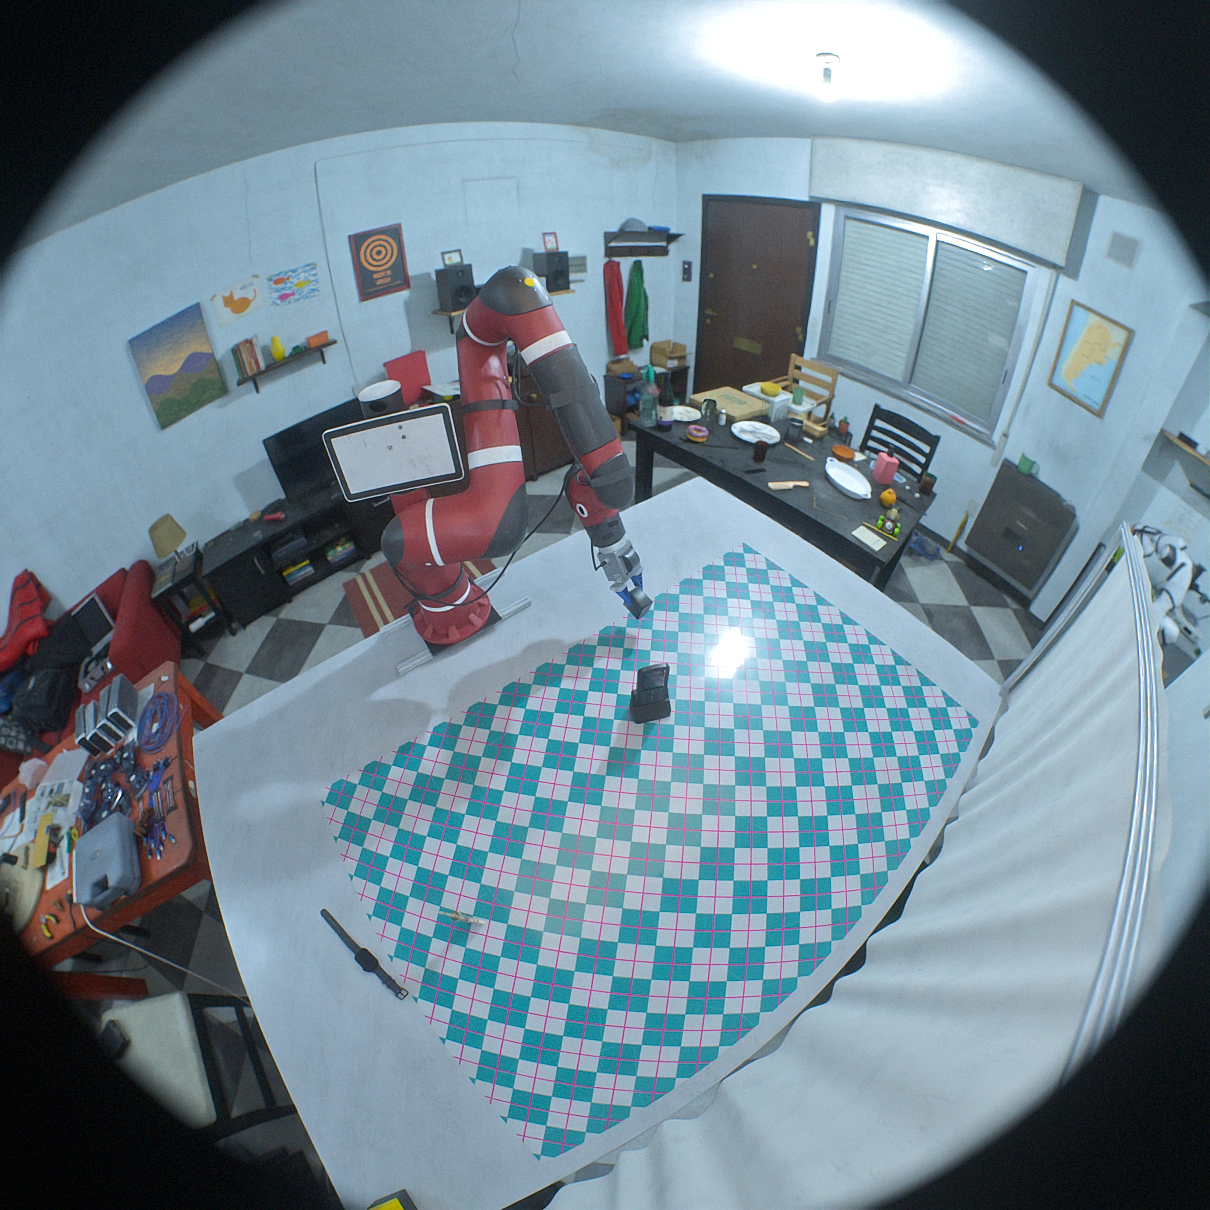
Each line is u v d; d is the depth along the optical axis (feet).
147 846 2.111
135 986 2.022
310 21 1.129
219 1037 2.110
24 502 3.173
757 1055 2.703
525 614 3.769
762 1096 0.958
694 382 12.418
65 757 2.439
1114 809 0.687
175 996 1.645
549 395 2.292
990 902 1.084
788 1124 0.685
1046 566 6.291
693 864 2.288
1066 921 0.572
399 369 7.465
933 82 1.827
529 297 2.039
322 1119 0.892
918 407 7.539
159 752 2.835
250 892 1.922
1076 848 0.787
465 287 6.774
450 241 6.849
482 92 3.780
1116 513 4.425
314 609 7.624
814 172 5.764
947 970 0.965
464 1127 1.044
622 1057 1.440
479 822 2.502
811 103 3.593
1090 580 1.882
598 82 3.810
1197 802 0.719
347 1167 0.707
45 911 1.213
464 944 1.930
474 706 3.122
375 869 2.216
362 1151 0.804
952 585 7.609
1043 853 0.965
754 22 1.778
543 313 2.102
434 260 6.927
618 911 2.104
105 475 4.460
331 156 4.223
